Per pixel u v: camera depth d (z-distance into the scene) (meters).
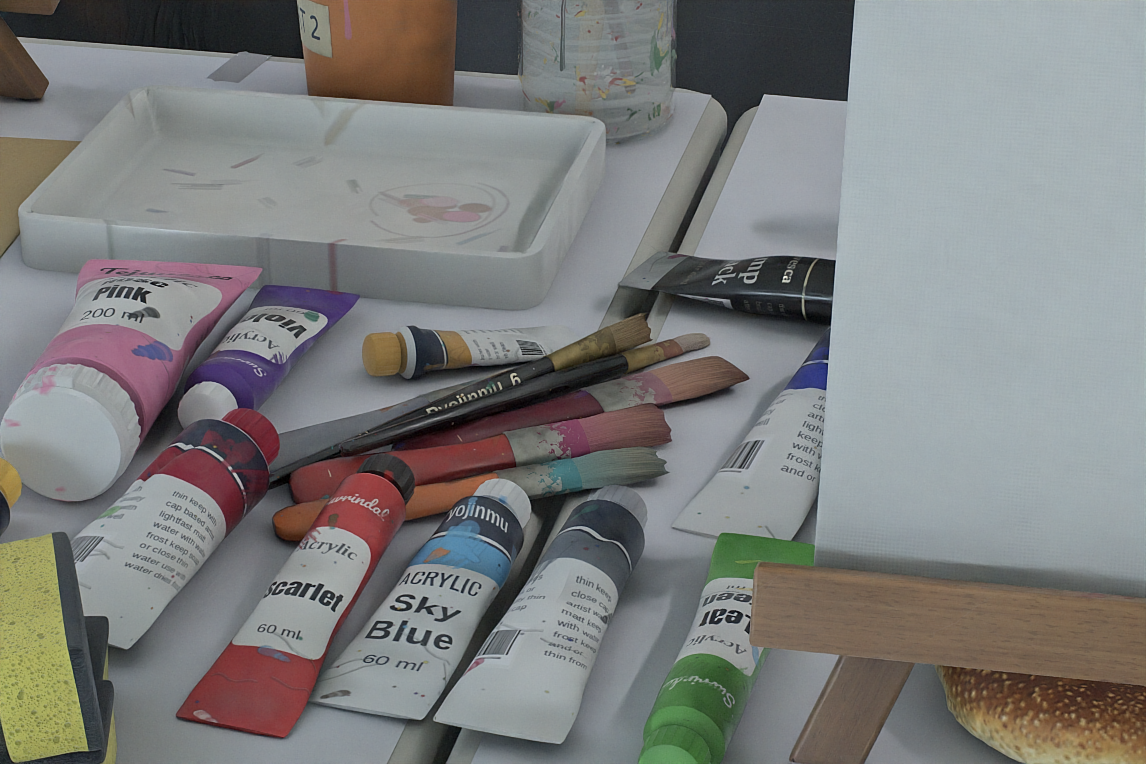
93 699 0.841
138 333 1.087
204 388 1.079
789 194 1.309
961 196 0.827
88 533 0.992
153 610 0.958
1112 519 0.832
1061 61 0.817
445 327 1.187
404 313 1.200
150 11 1.915
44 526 1.035
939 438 0.838
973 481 0.838
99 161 1.311
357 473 1.017
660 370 1.123
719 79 3.029
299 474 1.049
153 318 1.100
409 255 1.200
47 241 1.233
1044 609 0.822
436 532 0.993
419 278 1.204
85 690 0.838
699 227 1.277
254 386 1.095
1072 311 0.826
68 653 0.831
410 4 1.358
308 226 1.274
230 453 1.013
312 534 0.984
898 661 0.869
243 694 0.926
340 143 1.359
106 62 1.479
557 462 1.054
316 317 1.161
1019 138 0.822
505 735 0.893
